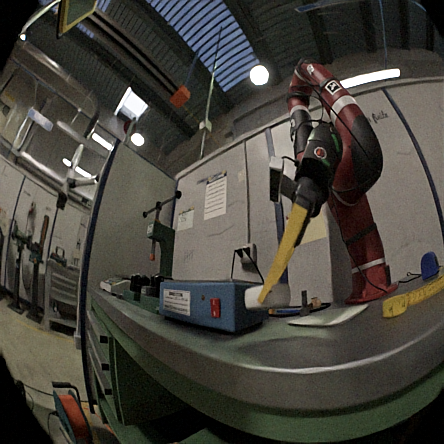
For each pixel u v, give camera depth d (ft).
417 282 0.632
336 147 0.934
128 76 15.474
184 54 14.234
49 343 2.246
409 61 5.959
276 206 3.110
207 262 3.721
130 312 1.140
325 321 0.794
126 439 0.902
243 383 0.415
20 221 3.186
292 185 0.975
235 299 0.909
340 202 1.426
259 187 3.474
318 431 0.244
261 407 0.399
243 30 12.716
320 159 0.800
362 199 1.425
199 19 11.917
